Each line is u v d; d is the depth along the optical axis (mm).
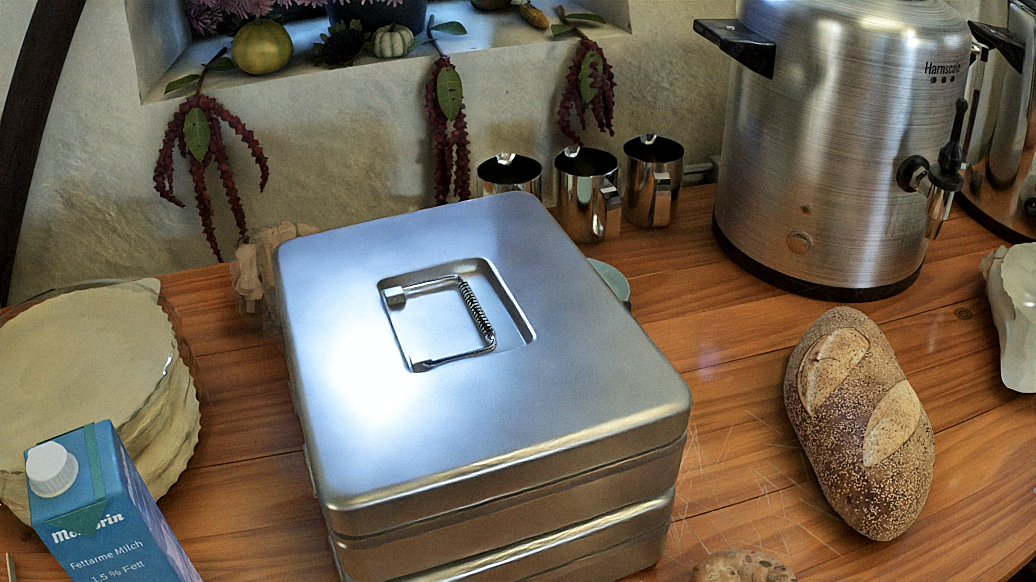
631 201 940
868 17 633
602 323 519
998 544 528
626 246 921
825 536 567
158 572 427
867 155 705
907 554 540
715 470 634
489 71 1009
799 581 535
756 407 693
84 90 867
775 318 799
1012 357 669
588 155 933
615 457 456
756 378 725
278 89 945
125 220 987
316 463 424
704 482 624
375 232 624
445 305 560
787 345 762
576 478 455
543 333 512
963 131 974
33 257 972
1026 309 682
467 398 464
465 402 461
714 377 729
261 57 916
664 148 957
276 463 654
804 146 734
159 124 925
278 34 920
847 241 769
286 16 1161
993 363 718
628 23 1031
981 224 949
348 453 429
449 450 430
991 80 857
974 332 763
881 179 718
